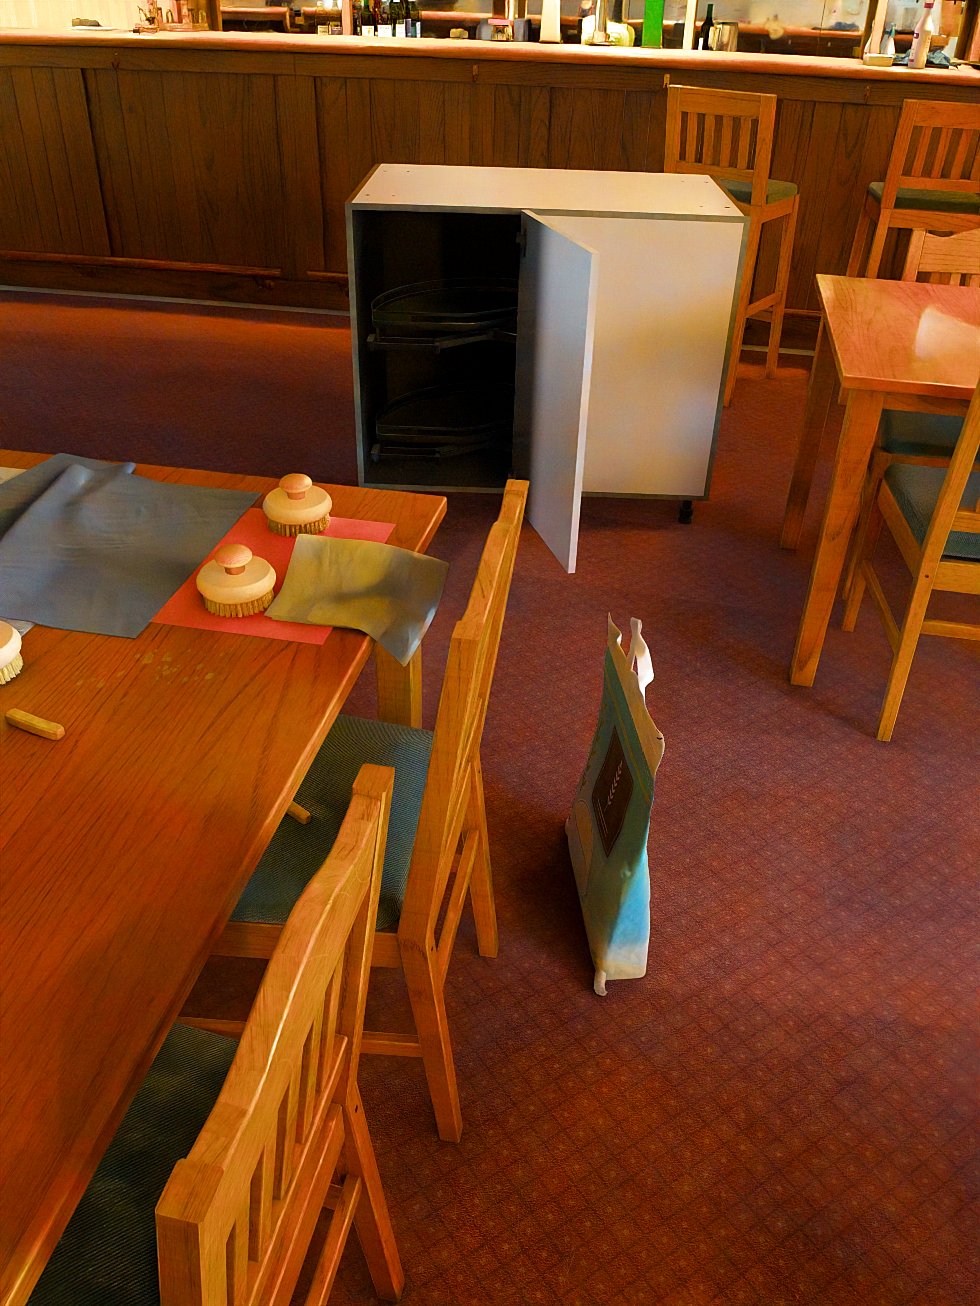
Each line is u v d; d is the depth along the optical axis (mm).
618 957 1635
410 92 4219
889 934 1749
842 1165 1403
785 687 2350
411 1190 1361
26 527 1290
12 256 4730
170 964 756
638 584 2723
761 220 3548
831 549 2149
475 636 951
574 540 2479
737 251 2517
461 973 1661
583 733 2190
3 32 4332
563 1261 1289
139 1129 935
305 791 1325
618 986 1647
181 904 804
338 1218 1049
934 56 3927
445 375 3304
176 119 4455
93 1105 660
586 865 1697
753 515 3088
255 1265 776
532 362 2548
